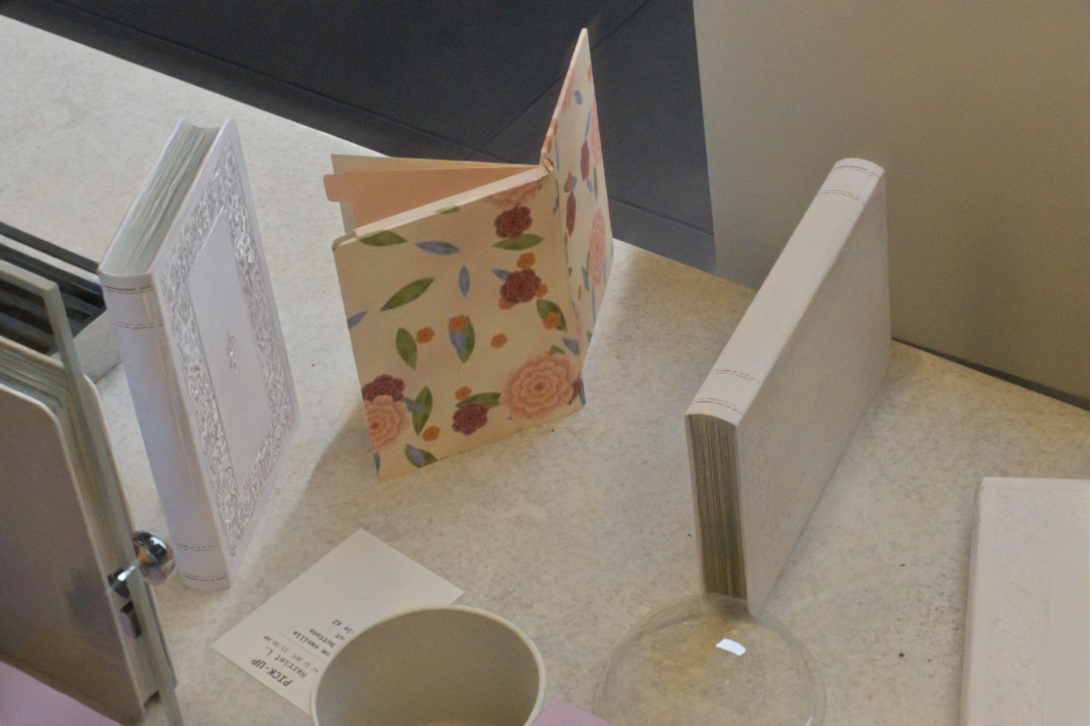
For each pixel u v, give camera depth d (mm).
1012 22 1594
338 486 1527
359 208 1492
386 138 3265
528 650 1319
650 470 1510
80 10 3552
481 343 1496
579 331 1567
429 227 1437
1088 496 1418
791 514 1434
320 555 1487
